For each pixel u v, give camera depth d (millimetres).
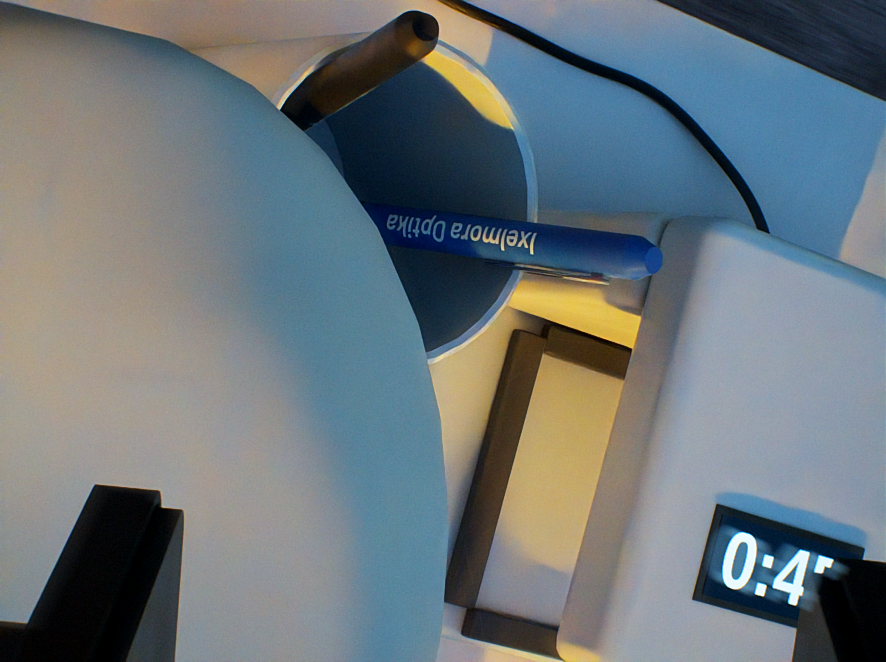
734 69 717
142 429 251
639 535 554
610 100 693
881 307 588
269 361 262
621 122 696
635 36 696
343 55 524
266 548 260
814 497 579
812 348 576
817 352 577
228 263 267
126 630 162
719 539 563
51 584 165
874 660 166
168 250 263
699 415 559
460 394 654
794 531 576
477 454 659
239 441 258
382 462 275
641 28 697
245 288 266
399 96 594
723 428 563
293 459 262
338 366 273
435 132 593
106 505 180
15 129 268
